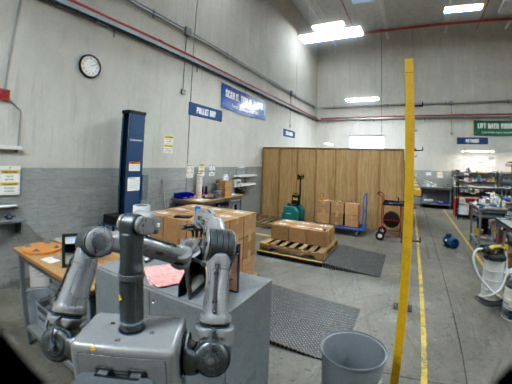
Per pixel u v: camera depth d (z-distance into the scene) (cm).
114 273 150.2
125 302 65.7
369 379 149.2
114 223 391.2
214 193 635.5
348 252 523.7
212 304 73.6
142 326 67.9
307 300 337.4
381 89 1283.2
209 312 72.6
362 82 1322.1
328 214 701.2
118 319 71.4
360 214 758.5
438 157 1160.5
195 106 619.3
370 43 1316.4
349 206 681.0
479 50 1109.1
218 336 70.0
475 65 1114.3
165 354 60.6
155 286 138.4
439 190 1150.0
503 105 1059.8
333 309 319.6
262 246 522.8
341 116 1355.5
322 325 285.2
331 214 698.1
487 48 1095.2
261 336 144.8
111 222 391.9
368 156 759.6
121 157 426.4
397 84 1252.6
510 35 1055.3
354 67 1343.1
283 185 863.3
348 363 185.4
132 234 67.0
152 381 56.4
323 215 706.3
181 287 131.1
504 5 390.5
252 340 136.1
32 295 246.6
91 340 60.6
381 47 1294.1
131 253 66.7
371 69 1307.5
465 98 1126.4
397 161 726.6
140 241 70.1
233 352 120.7
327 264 457.6
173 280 144.8
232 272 139.6
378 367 149.8
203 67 631.3
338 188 789.3
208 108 659.2
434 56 1189.3
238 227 345.0
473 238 573.5
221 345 69.2
